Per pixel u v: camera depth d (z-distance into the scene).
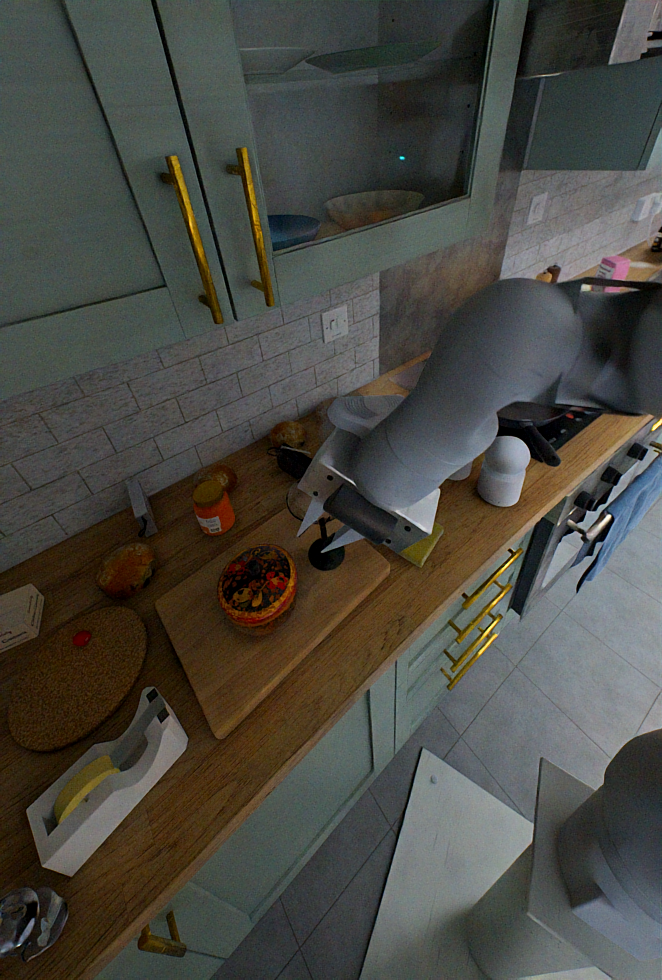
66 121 0.374
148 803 0.547
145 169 0.415
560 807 0.514
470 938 0.975
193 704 0.624
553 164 1.227
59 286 0.420
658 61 0.989
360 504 0.361
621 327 0.224
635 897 0.362
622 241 1.980
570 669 1.417
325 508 0.369
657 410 0.177
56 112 0.368
